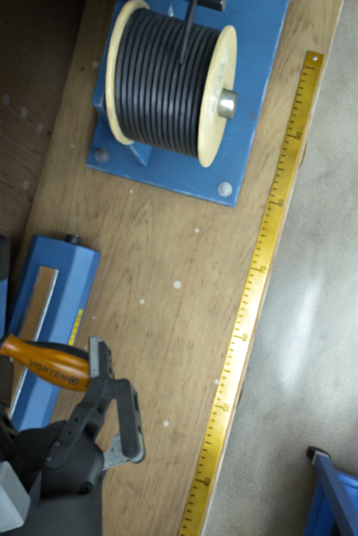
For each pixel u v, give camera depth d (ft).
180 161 2.132
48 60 2.028
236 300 2.128
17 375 1.946
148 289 2.136
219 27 2.170
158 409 2.099
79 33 2.216
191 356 2.113
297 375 4.696
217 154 2.133
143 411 2.099
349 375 4.691
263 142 2.176
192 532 2.061
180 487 2.077
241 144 2.135
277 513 4.612
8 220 2.015
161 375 2.109
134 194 2.165
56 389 2.057
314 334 4.722
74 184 2.171
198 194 2.121
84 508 1.018
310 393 4.683
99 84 1.521
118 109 1.495
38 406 1.982
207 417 2.095
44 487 1.065
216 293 2.131
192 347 2.116
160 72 1.419
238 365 2.105
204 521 2.067
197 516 2.065
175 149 1.614
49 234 2.156
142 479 2.080
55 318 1.974
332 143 4.850
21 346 1.237
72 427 1.111
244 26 2.170
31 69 1.927
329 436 4.654
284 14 2.173
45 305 1.967
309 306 4.741
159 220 2.156
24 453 1.106
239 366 2.105
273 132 2.179
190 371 2.109
